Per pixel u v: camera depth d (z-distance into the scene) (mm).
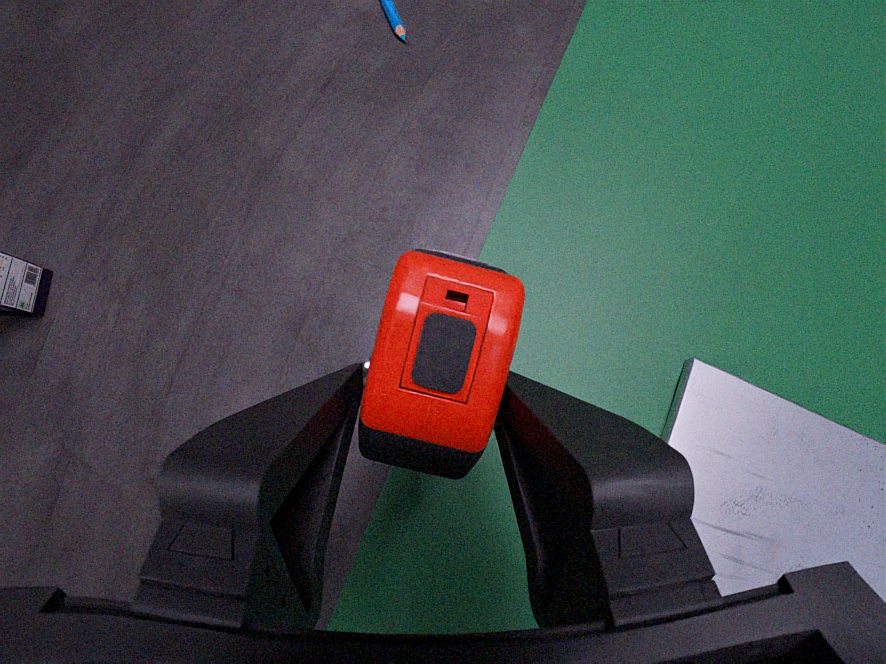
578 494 77
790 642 56
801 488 223
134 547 246
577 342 257
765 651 57
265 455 76
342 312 266
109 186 296
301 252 274
